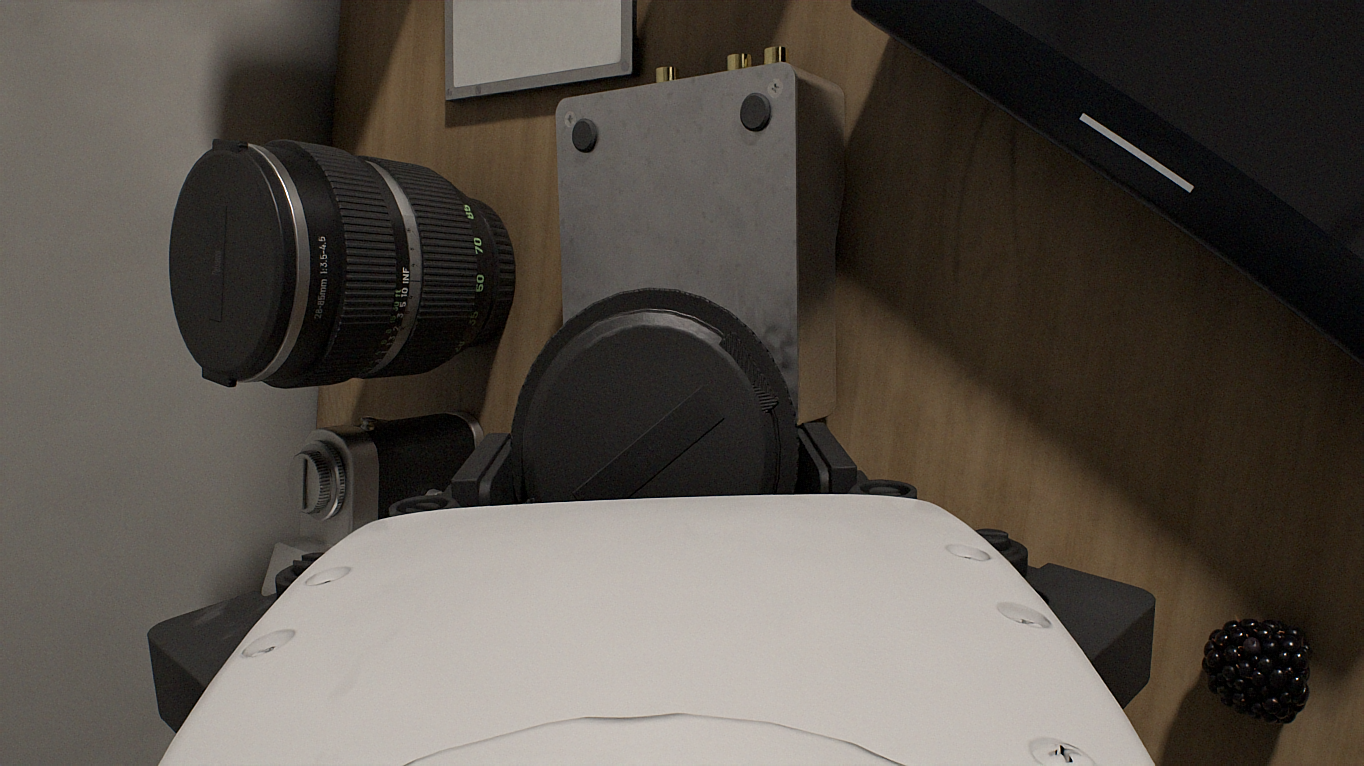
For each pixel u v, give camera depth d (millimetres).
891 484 175
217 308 297
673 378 187
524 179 372
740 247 275
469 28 377
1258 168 209
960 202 277
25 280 333
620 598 96
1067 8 230
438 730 73
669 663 81
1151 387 251
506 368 382
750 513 129
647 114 290
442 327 338
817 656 83
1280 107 205
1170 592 251
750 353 199
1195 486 246
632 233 297
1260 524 238
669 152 286
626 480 187
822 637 87
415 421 371
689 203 284
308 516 348
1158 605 253
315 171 301
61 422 353
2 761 346
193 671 124
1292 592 234
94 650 376
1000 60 239
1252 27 207
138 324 376
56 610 359
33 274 335
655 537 116
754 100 267
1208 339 243
